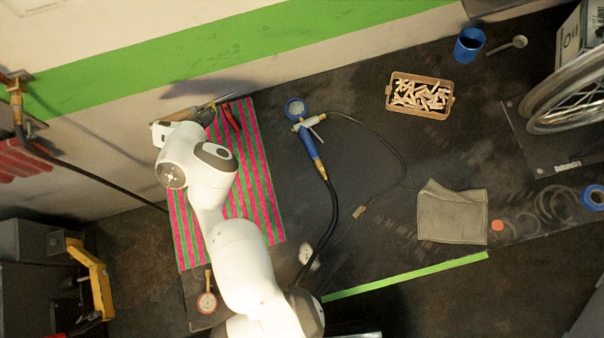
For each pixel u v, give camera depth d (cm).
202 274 124.0
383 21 121.8
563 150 123.1
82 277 183.3
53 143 138.4
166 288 209.5
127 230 220.1
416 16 123.8
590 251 195.1
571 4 137.1
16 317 154.1
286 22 110.9
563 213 118.9
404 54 137.9
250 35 112.1
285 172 130.4
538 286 193.1
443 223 121.2
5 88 106.7
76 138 139.2
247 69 127.0
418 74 135.4
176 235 127.5
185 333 202.5
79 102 120.6
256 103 138.1
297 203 127.3
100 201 200.3
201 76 124.2
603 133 123.4
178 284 209.5
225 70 124.5
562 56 127.2
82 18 91.6
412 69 136.1
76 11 89.4
